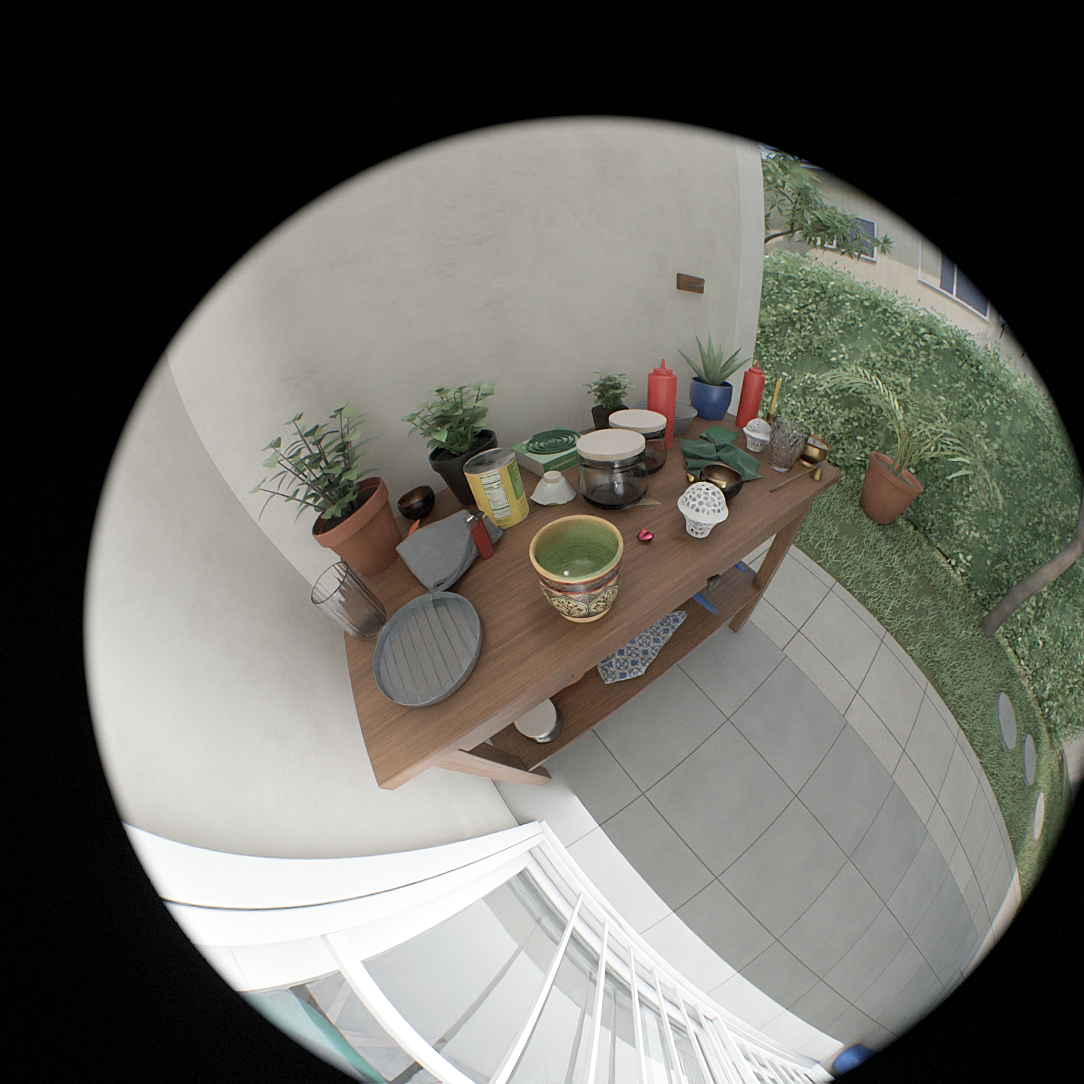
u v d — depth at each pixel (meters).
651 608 0.338
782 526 0.580
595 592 0.274
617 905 0.679
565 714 0.738
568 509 0.442
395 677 0.304
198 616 0.133
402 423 0.395
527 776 0.690
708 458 0.493
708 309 0.491
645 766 0.924
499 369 0.425
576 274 0.316
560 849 0.790
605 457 0.353
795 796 0.801
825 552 1.403
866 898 0.496
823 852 0.665
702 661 1.108
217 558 0.180
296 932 0.055
